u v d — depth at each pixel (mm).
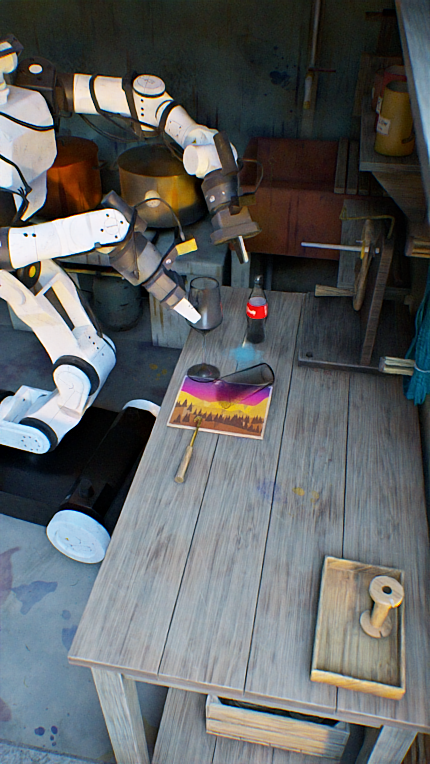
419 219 1661
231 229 1452
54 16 2556
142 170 2414
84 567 1971
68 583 1929
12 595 1898
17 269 1624
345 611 986
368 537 1099
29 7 2552
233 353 1500
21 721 1623
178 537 1100
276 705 974
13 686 1691
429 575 1041
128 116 1607
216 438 1285
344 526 1117
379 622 942
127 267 1228
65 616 1845
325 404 1363
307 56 2479
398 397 1380
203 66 2570
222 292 1709
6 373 2701
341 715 890
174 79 2625
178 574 1044
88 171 2551
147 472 1215
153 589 1023
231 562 1061
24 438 1987
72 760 1554
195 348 1517
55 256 1183
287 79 2540
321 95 2555
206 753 1383
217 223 1459
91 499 1906
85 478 1970
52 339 1730
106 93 1553
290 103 2598
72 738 1592
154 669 923
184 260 2524
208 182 1453
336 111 2584
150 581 1034
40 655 1756
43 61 1534
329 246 1281
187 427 1303
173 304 1260
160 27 2507
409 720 868
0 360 2770
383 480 1198
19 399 2069
